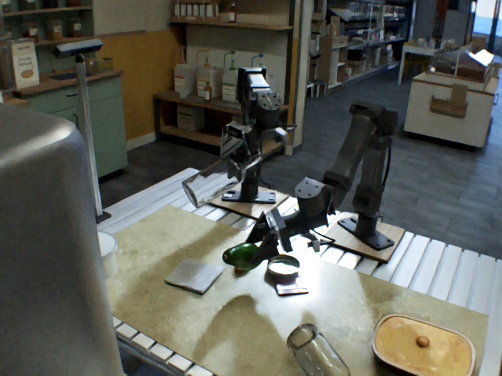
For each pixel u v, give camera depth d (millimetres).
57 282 203
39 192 181
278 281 1078
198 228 1314
